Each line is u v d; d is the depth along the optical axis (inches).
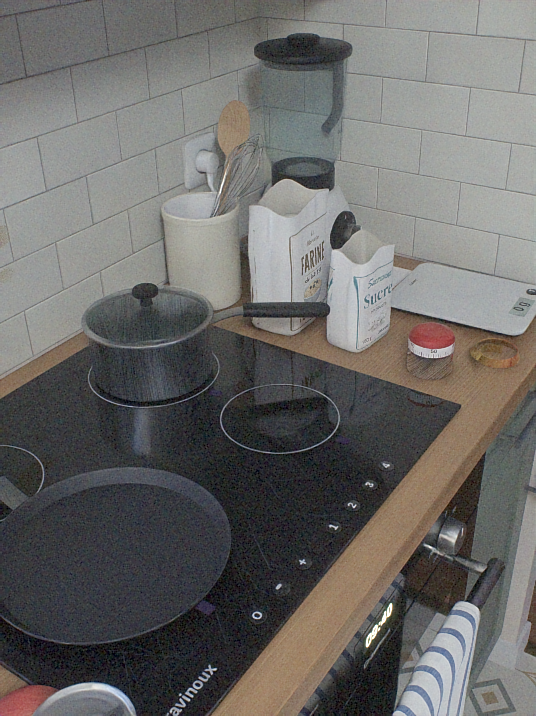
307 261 46.25
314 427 39.60
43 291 45.52
